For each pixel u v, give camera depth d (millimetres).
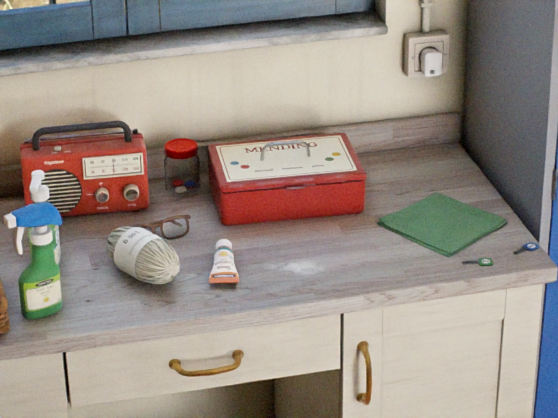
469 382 2894
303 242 2874
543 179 2837
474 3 3067
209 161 3025
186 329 2658
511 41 2901
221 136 3119
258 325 2714
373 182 3076
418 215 2950
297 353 2761
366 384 2775
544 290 2953
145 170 2939
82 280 2766
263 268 2795
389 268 2789
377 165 3139
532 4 2775
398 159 3161
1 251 2859
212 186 3014
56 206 2938
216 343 2711
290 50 3067
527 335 2866
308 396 3097
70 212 2951
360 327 2767
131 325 2637
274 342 2738
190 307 2684
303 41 3043
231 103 3090
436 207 2977
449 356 2855
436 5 3096
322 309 2705
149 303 2697
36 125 3012
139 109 3049
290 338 2743
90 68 2985
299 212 2938
